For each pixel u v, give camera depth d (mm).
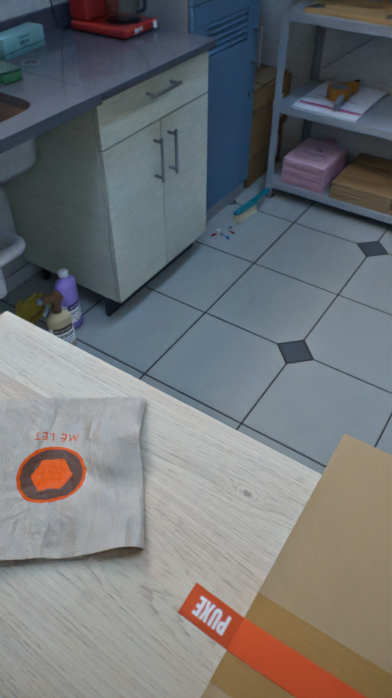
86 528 566
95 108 1566
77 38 1869
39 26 1773
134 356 2014
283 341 2072
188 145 2038
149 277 2174
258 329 2119
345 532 319
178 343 2064
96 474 616
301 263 2427
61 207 1926
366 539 316
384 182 2605
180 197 2134
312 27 2627
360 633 280
